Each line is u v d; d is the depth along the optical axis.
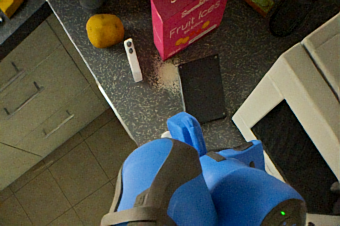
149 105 0.601
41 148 1.352
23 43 0.721
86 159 1.568
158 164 0.227
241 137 0.576
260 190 0.247
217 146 0.587
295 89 0.331
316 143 0.357
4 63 0.744
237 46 0.556
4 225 1.720
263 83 0.384
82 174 1.584
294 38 0.537
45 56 0.807
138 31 0.585
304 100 0.328
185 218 0.251
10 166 1.333
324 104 0.319
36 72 0.845
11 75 0.798
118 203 0.223
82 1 0.565
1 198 1.700
